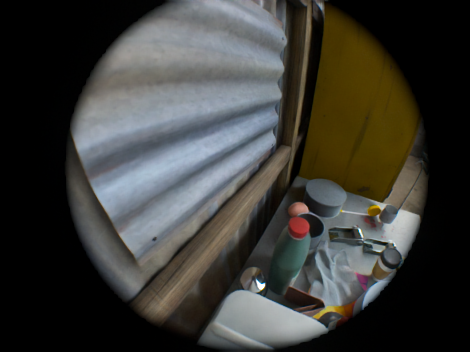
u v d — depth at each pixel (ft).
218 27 0.734
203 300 1.593
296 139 2.398
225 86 0.941
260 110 1.407
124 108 0.507
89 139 0.410
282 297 1.242
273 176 1.839
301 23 1.441
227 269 1.899
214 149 0.948
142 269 0.841
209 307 1.829
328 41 1.782
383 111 1.825
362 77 1.782
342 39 1.687
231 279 2.268
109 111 0.468
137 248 0.652
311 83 3.026
